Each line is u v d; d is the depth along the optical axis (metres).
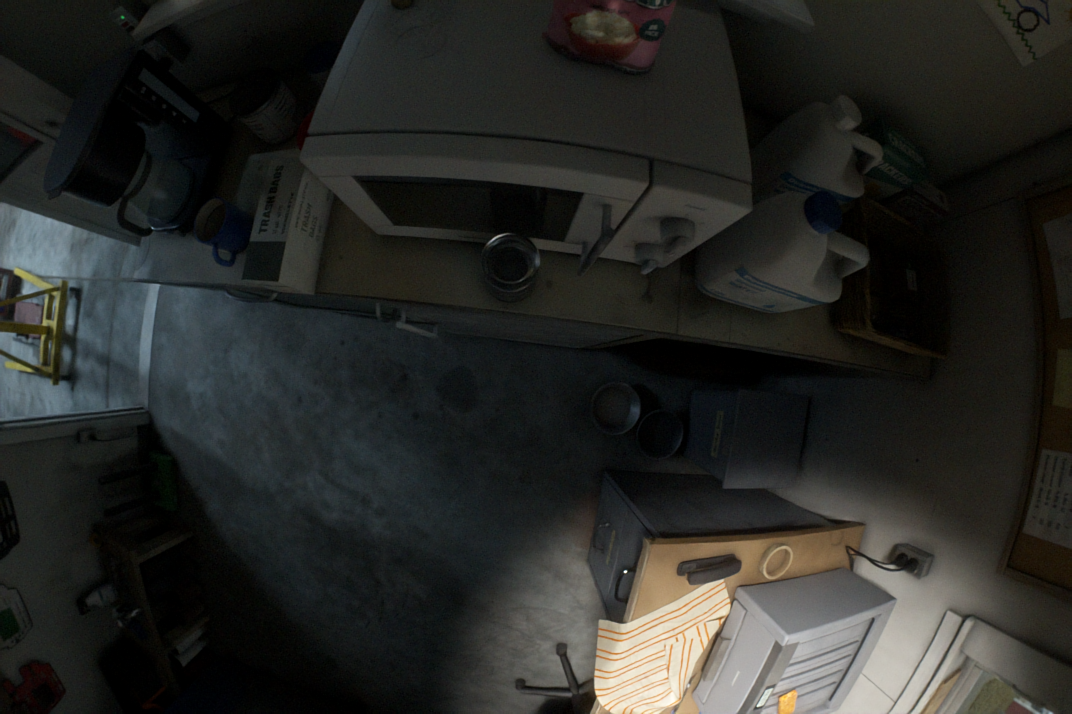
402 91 0.318
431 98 0.317
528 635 1.415
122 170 0.363
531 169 0.323
